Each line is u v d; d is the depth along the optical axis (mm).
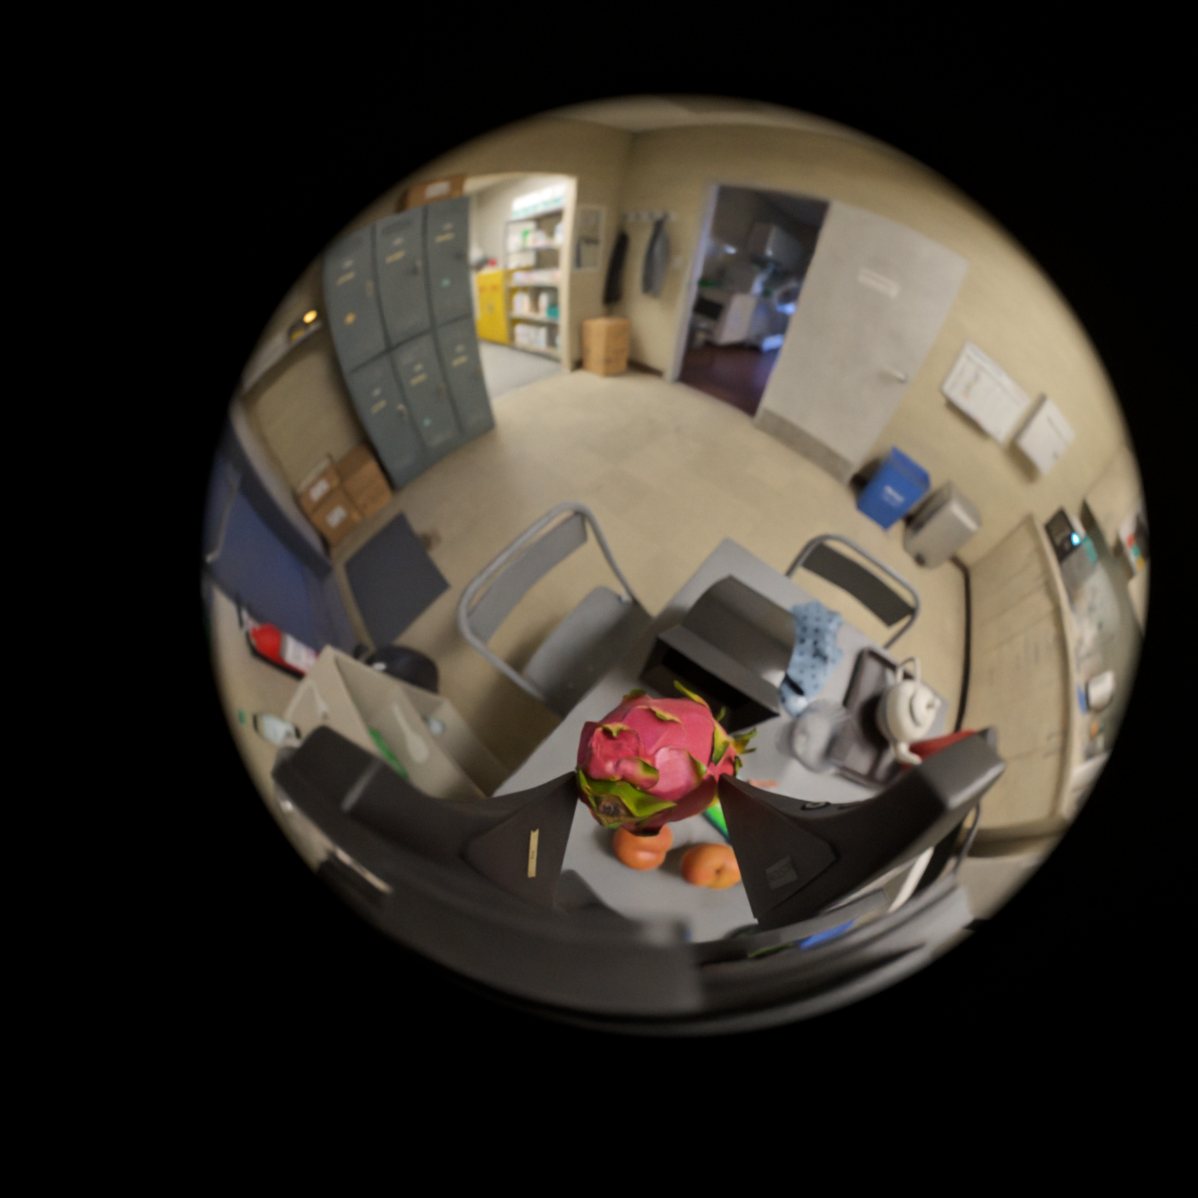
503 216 1651
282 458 666
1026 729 603
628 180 1086
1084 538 665
